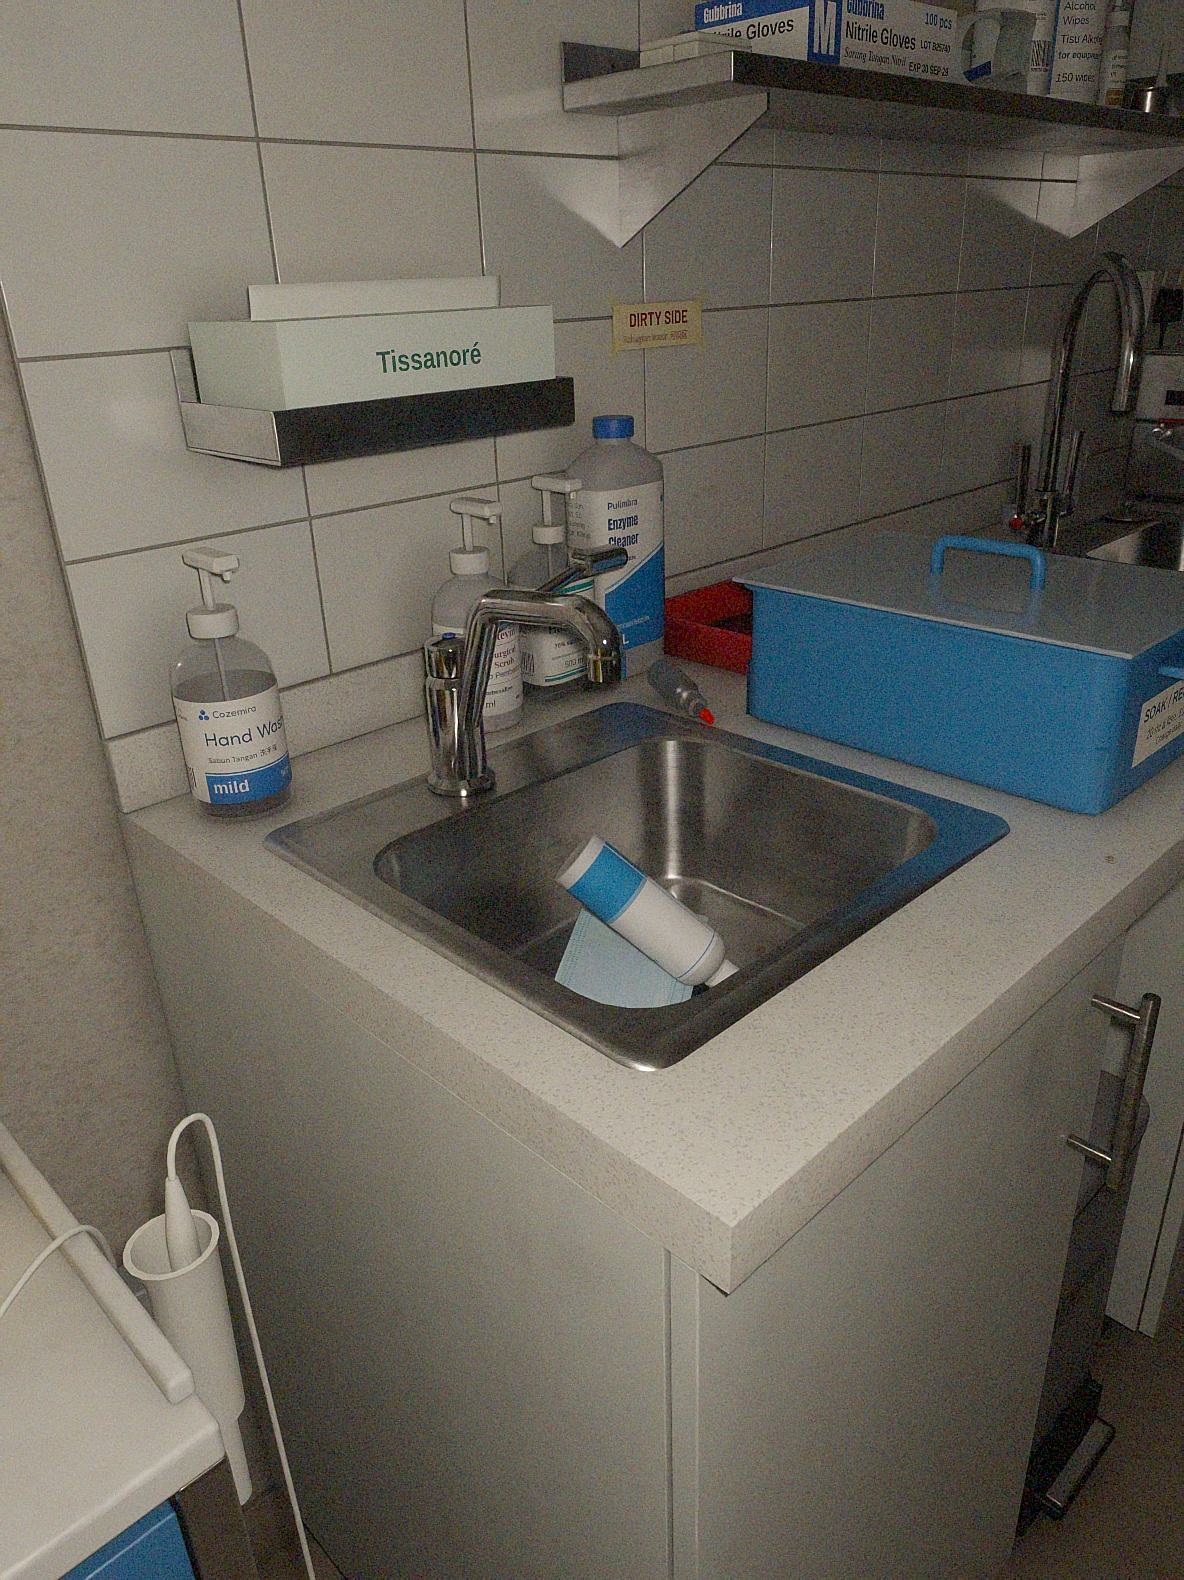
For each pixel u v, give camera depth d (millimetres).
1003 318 1602
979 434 1643
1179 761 907
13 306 739
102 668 844
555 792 922
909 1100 581
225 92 793
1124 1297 1352
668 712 1046
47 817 857
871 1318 683
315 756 977
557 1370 645
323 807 882
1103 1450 1272
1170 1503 1270
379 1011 664
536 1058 591
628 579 1095
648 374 1152
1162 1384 1403
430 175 921
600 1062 586
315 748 986
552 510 1111
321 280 881
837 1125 538
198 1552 486
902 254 1395
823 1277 616
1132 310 1242
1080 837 795
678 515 1241
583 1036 603
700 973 793
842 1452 711
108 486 811
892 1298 698
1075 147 1496
